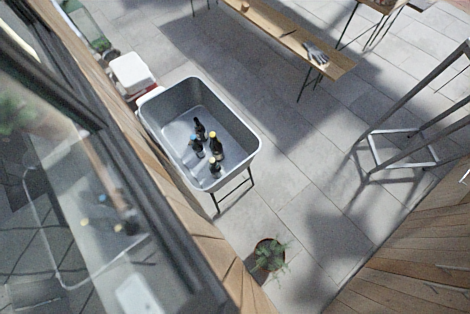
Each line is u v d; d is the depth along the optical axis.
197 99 1.256
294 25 1.653
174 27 2.401
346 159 1.668
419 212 1.343
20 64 0.332
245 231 1.459
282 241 1.426
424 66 2.059
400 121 1.804
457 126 0.951
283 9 2.493
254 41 2.271
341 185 1.580
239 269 0.922
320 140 1.745
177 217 0.518
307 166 1.651
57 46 0.725
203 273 0.433
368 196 1.541
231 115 1.044
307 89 1.975
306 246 1.409
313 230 1.450
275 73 2.068
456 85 1.951
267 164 1.666
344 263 1.361
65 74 0.591
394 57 2.121
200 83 1.135
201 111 1.279
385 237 1.422
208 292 0.388
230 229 1.467
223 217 1.503
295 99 1.928
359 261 1.368
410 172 1.611
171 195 0.640
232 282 0.558
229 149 1.166
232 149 1.166
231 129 1.149
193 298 0.322
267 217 1.496
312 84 1.999
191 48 2.248
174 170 1.524
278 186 1.589
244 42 2.268
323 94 1.946
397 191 1.551
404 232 1.271
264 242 1.286
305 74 2.055
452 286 0.747
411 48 2.167
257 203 1.539
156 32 2.372
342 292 1.218
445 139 1.722
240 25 2.390
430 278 0.841
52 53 0.628
